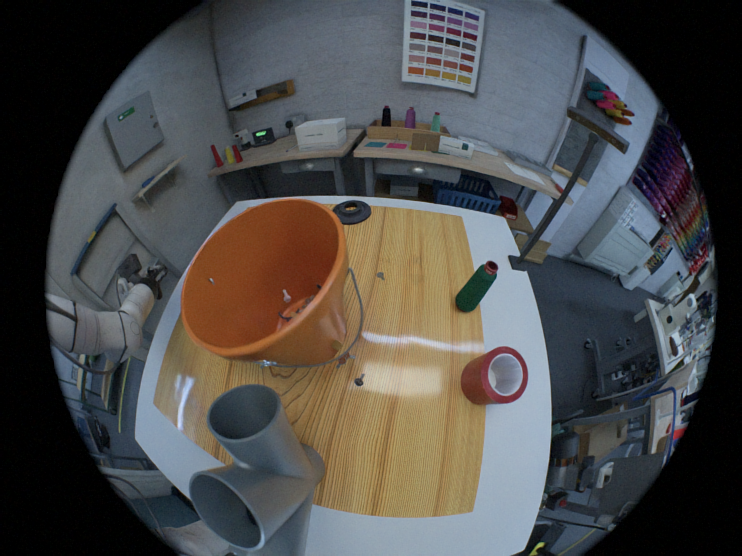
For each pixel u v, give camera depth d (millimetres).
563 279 1424
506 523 158
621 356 617
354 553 144
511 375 325
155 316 649
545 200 1098
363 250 588
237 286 316
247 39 322
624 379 740
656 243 685
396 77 694
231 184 1152
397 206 718
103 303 247
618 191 702
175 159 575
